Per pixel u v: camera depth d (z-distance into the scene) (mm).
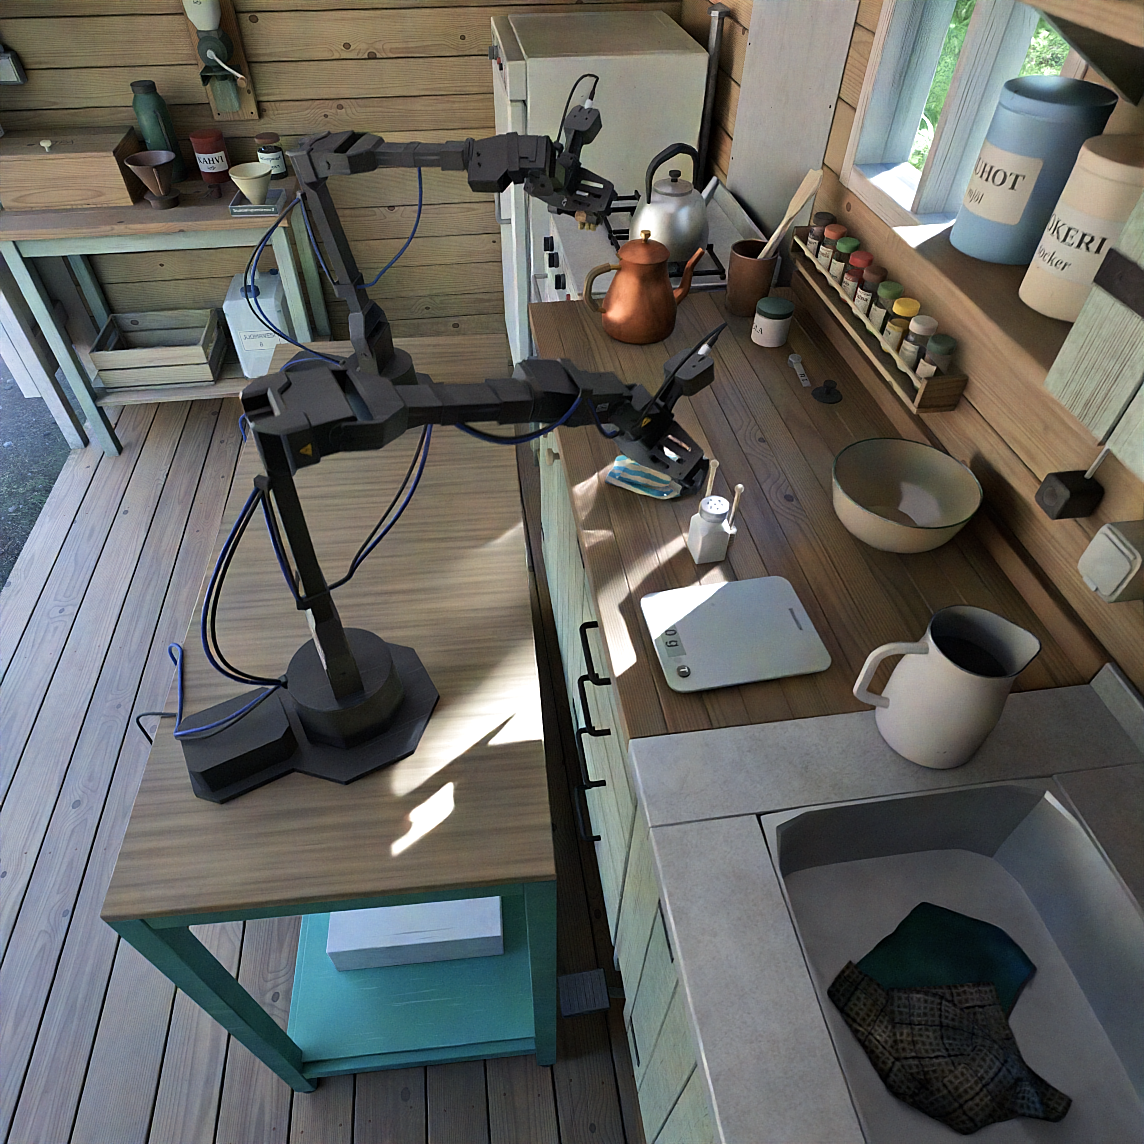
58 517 2525
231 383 2688
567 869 1719
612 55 1944
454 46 2373
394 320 2978
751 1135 664
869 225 1438
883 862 979
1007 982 885
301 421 644
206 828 866
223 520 1224
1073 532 1016
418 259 2822
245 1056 1465
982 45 1130
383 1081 1438
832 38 1497
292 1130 1385
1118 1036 832
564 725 1979
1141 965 796
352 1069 1336
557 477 1643
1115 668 959
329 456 1339
